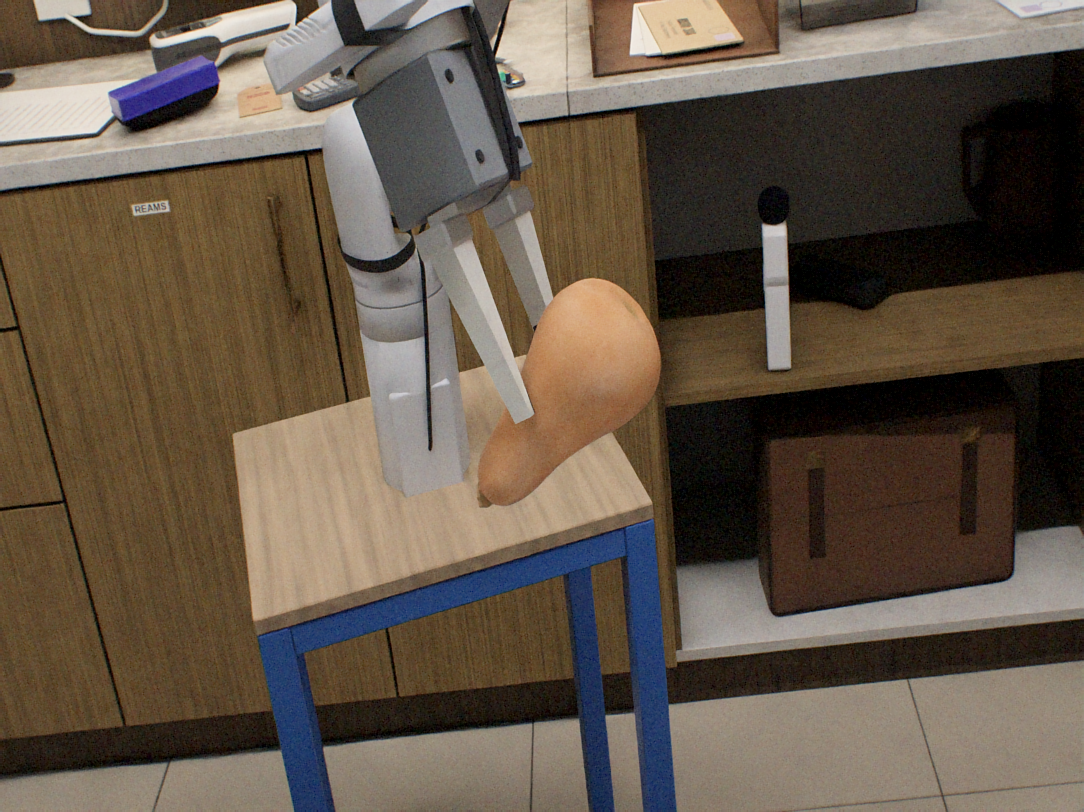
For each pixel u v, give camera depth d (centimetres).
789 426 211.4
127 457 204.5
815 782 210.6
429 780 221.4
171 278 193.5
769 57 182.4
